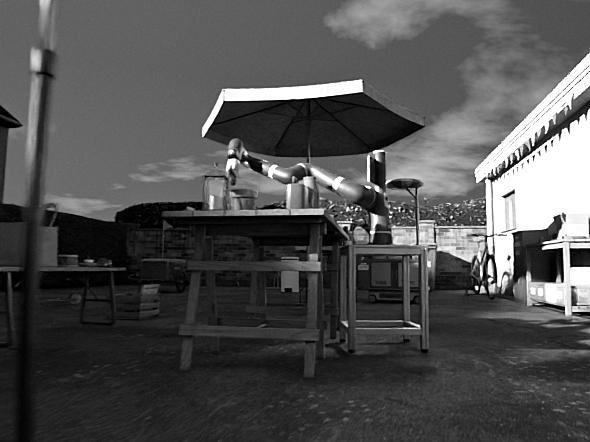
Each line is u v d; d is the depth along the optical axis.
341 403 1.627
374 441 1.264
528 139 6.485
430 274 9.808
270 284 11.198
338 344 2.903
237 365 2.249
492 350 2.682
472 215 11.014
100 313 4.568
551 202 6.225
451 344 2.907
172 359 2.367
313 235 2.231
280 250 11.269
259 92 4.137
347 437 1.294
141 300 4.056
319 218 2.045
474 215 11.012
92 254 10.539
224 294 8.096
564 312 5.025
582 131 5.220
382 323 3.001
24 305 0.761
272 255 11.254
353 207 11.514
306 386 1.862
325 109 5.420
